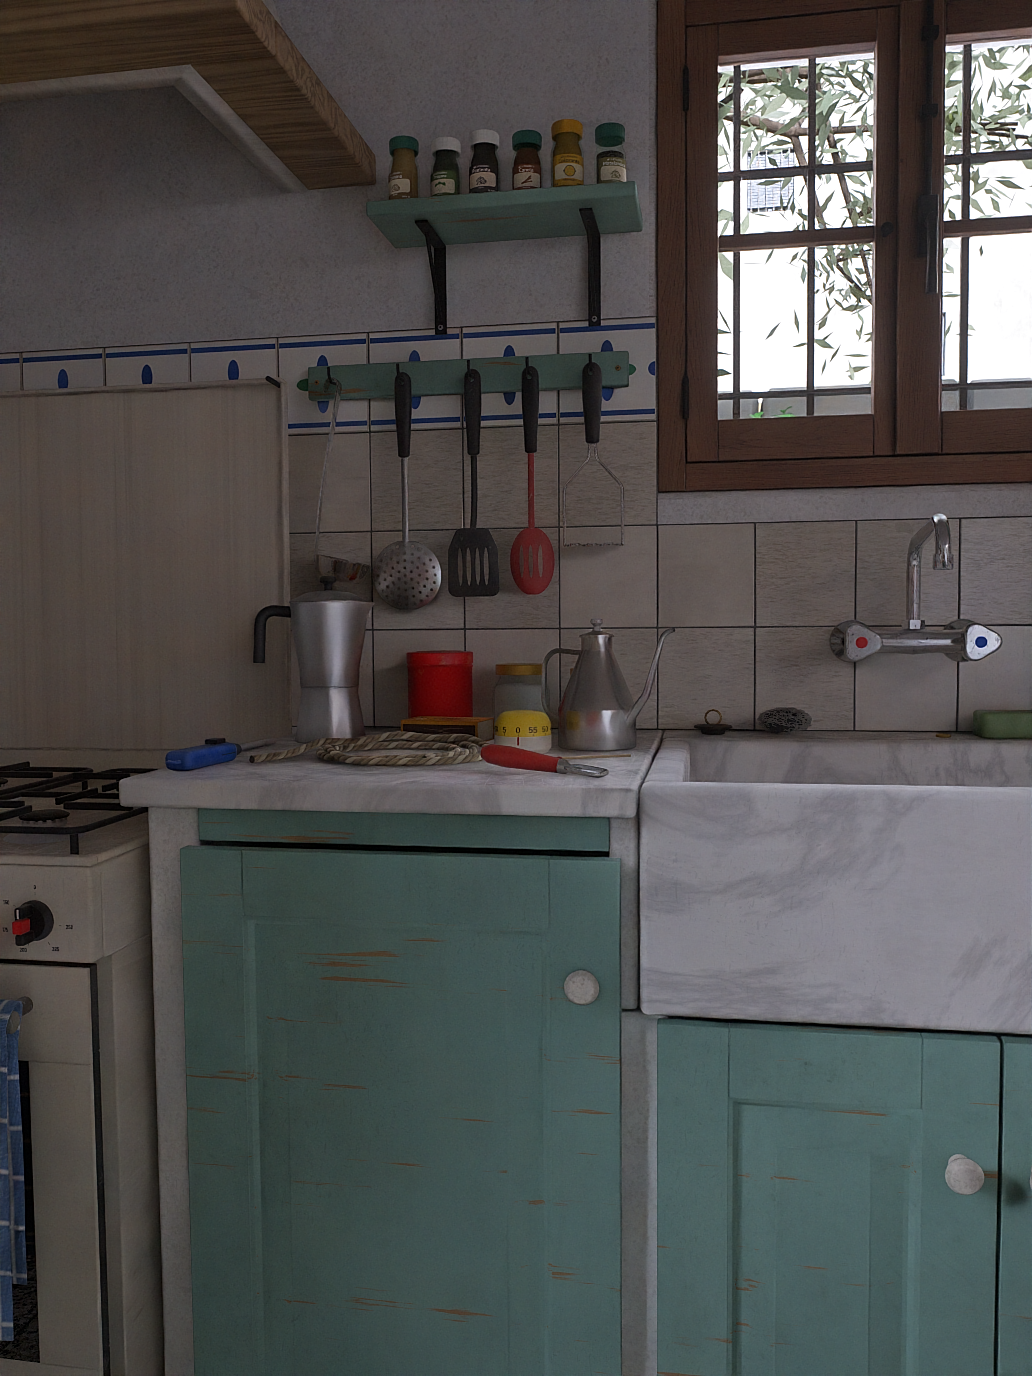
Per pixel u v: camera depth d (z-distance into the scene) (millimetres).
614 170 1546
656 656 1390
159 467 1719
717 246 1634
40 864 1165
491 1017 1151
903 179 1571
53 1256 1182
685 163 1654
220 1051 1205
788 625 1637
